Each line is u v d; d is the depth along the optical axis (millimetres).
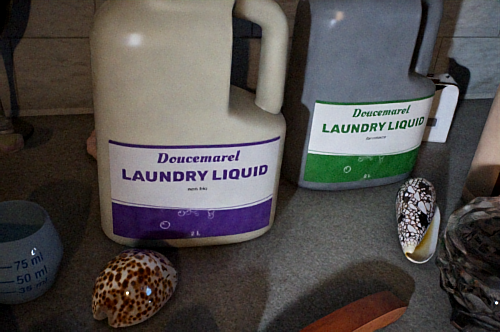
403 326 433
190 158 442
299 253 501
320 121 550
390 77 540
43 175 577
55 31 656
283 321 427
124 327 407
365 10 499
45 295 428
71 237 492
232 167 456
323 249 509
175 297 439
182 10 392
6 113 687
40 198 540
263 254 495
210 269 472
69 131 666
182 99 415
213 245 500
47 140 642
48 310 415
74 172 587
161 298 417
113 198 460
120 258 417
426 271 495
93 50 405
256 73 759
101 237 496
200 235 485
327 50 514
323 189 593
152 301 409
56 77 684
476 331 435
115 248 485
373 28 506
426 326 435
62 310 417
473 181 581
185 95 413
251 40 732
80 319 410
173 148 434
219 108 425
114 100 413
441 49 824
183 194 459
